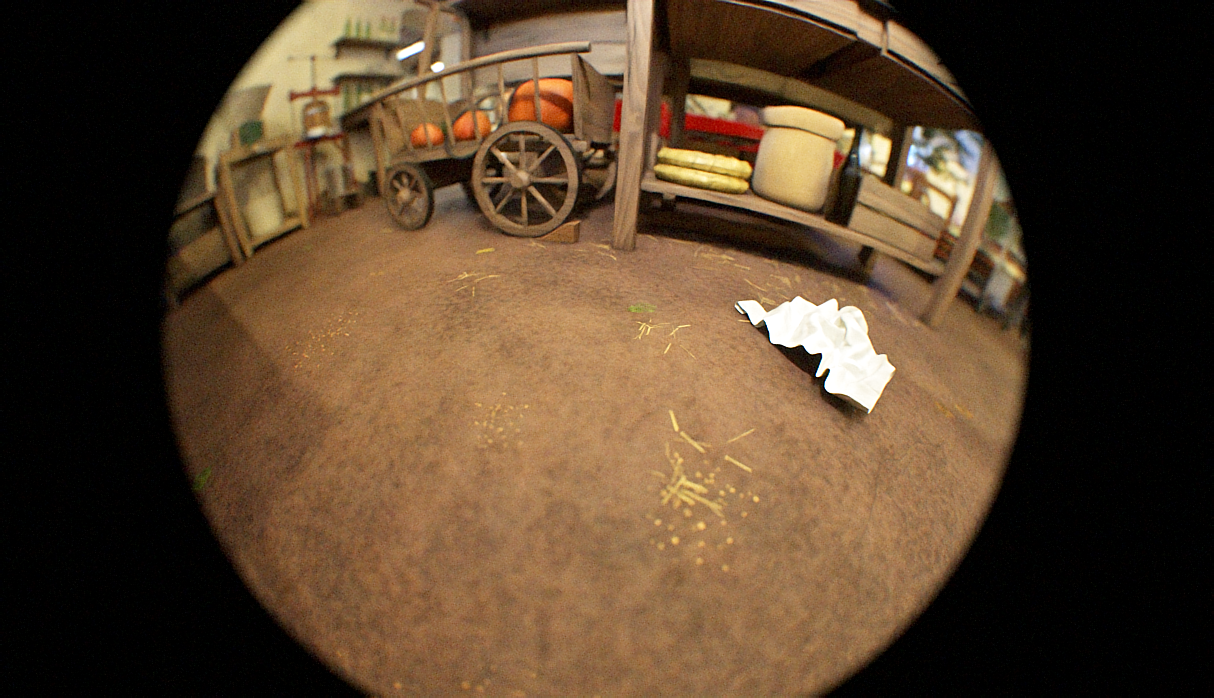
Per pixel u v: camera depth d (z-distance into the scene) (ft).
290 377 0.986
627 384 1.173
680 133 3.266
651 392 1.140
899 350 1.416
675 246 2.630
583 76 1.837
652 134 3.061
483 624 0.434
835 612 0.373
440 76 1.839
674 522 0.706
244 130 1.858
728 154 4.081
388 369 1.139
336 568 0.431
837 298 2.018
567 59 3.090
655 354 1.336
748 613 0.451
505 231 2.655
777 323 1.427
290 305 1.551
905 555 0.419
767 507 0.715
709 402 1.098
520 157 2.213
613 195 4.766
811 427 0.965
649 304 1.709
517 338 1.387
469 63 1.729
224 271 2.424
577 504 0.754
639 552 0.635
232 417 0.677
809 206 2.149
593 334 1.442
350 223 3.698
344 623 0.307
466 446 0.883
